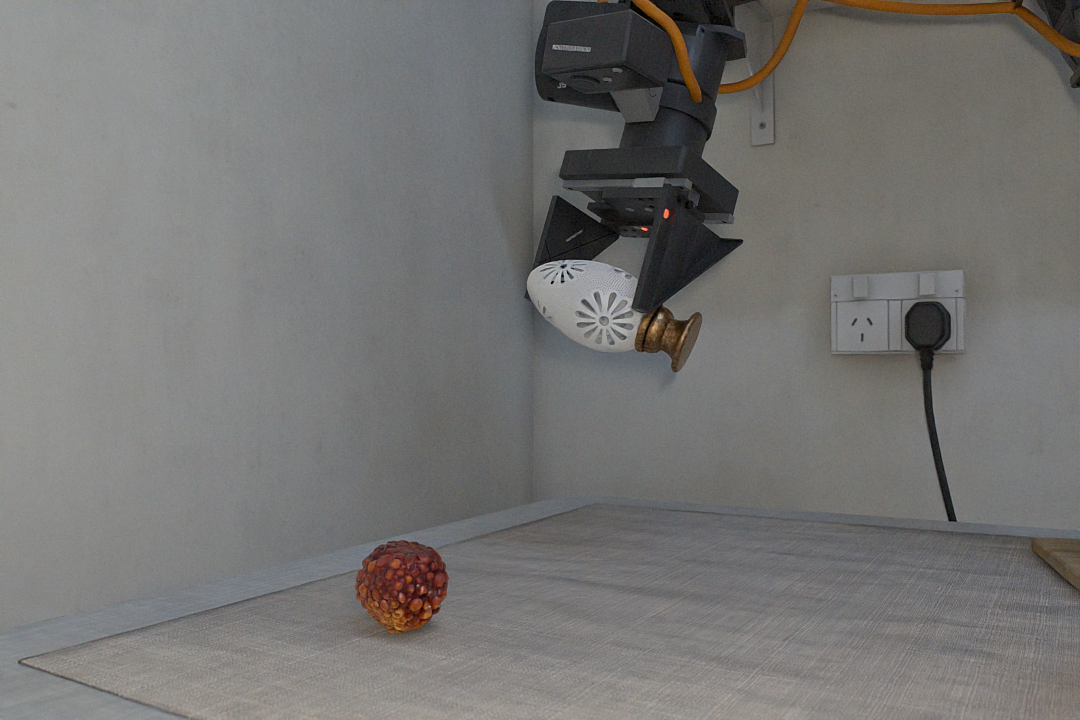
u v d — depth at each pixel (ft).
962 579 1.816
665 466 3.165
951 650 1.359
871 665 1.296
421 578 1.420
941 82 2.708
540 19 3.433
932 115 2.722
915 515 2.743
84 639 1.425
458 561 2.011
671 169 1.829
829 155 2.881
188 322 2.112
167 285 2.063
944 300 2.602
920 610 1.588
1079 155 2.519
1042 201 2.568
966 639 1.413
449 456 2.984
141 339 2.004
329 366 2.512
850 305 2.738
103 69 1.921
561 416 3.379
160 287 2.047
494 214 3.218
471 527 2.468
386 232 2.719
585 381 3.328
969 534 2.294
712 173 1.902
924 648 1.371
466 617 1.565
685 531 2.384
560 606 1.637
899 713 1.112
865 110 2.823
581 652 1.370
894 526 2.451
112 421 1.942
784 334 2.954
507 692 1.198
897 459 2.771
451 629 1.492
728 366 3.050
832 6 2.872
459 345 3.035
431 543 2.242
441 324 2.951
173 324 2.077
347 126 2.575
